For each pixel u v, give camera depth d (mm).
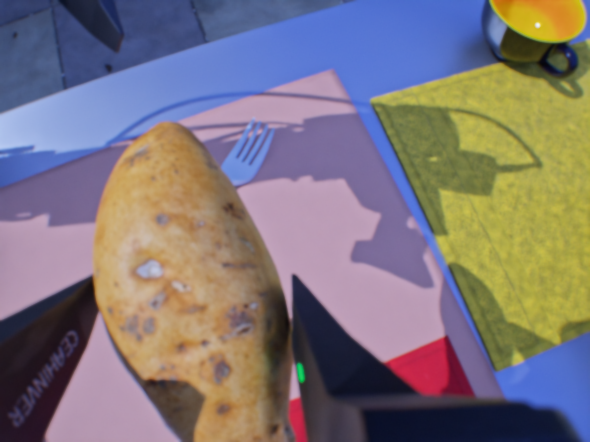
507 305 371
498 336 362
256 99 455
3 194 421
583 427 337
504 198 407
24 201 417
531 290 375
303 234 401
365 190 416
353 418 52
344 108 449
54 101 460
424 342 365
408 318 373
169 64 474
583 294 373
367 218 406
